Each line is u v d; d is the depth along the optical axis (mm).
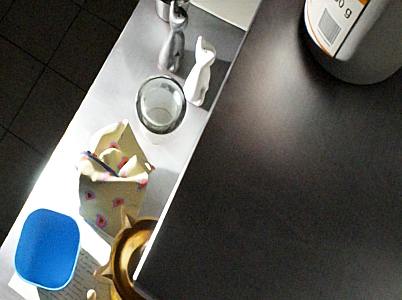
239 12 791
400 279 265
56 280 644
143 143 717
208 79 710
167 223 278
